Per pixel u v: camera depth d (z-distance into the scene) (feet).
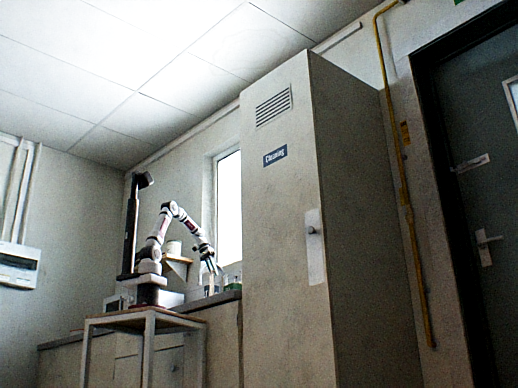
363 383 6.218
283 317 6.876
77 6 9.964
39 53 11.094
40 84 12.042
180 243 12.076
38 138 14.141
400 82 9.145
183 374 7.909
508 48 8.492
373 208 7.902
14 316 12.057
